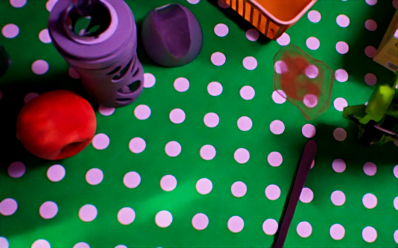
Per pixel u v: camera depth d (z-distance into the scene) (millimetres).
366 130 554
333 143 583
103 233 503
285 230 536
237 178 547
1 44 537
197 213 528
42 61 541
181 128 551
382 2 655
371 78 618
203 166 544
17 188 499
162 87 560
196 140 550
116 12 421
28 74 534
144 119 545
